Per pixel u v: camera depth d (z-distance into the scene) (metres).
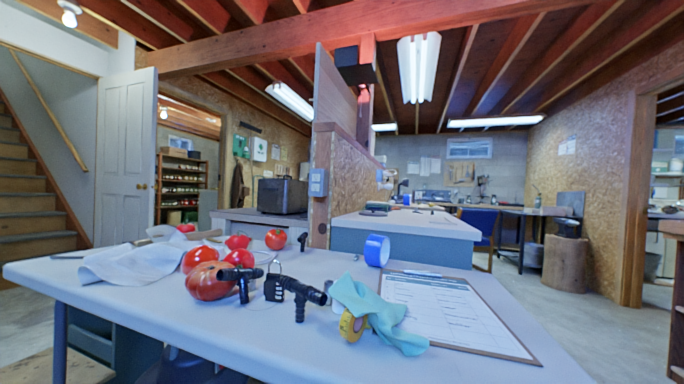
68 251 2.319
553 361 0.313
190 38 2.067
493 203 3.984
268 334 0.341
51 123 2.640
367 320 0.391
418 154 4.716
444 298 0.481
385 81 2.786
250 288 0.477
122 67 2.185
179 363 0.632
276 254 0.732
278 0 1.816
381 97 3.550
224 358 0.319
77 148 2.454
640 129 2.055
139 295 0.440
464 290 0.528
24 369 0.832
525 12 1.272
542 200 3.507
